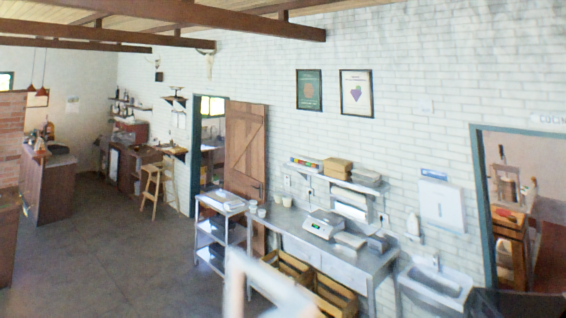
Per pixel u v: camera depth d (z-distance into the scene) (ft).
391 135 9.515
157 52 21.377
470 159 8.025
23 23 10.714
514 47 7.630
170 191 18.298
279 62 13.186
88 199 18.769
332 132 11.002
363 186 9.290
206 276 11.928
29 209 16.901
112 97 25.892
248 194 13.117
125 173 19.339
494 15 7.976
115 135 23.871
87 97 24.555
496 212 11.608
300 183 11.744
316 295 9.249
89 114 24.521
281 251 11.487
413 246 8.762
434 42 8.927
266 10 10.685
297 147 12.033
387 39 9.932
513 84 7.566
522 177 17.845
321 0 9.067
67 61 23.844
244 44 14.939
